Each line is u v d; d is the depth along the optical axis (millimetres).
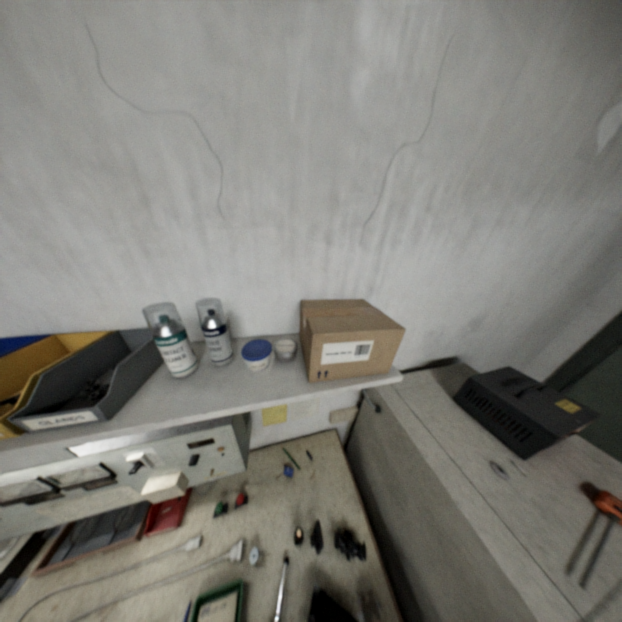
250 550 531
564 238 641
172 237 333
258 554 507
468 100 349
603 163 517
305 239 400
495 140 402
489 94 354
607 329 920
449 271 570
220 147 290
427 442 480
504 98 364
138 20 216
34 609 431
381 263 486
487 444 484
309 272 443
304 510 617
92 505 418
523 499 380
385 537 638
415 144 363
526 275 693
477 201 469
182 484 448
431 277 562
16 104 223
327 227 399
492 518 350
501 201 489
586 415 444
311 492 663
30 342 309
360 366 347
